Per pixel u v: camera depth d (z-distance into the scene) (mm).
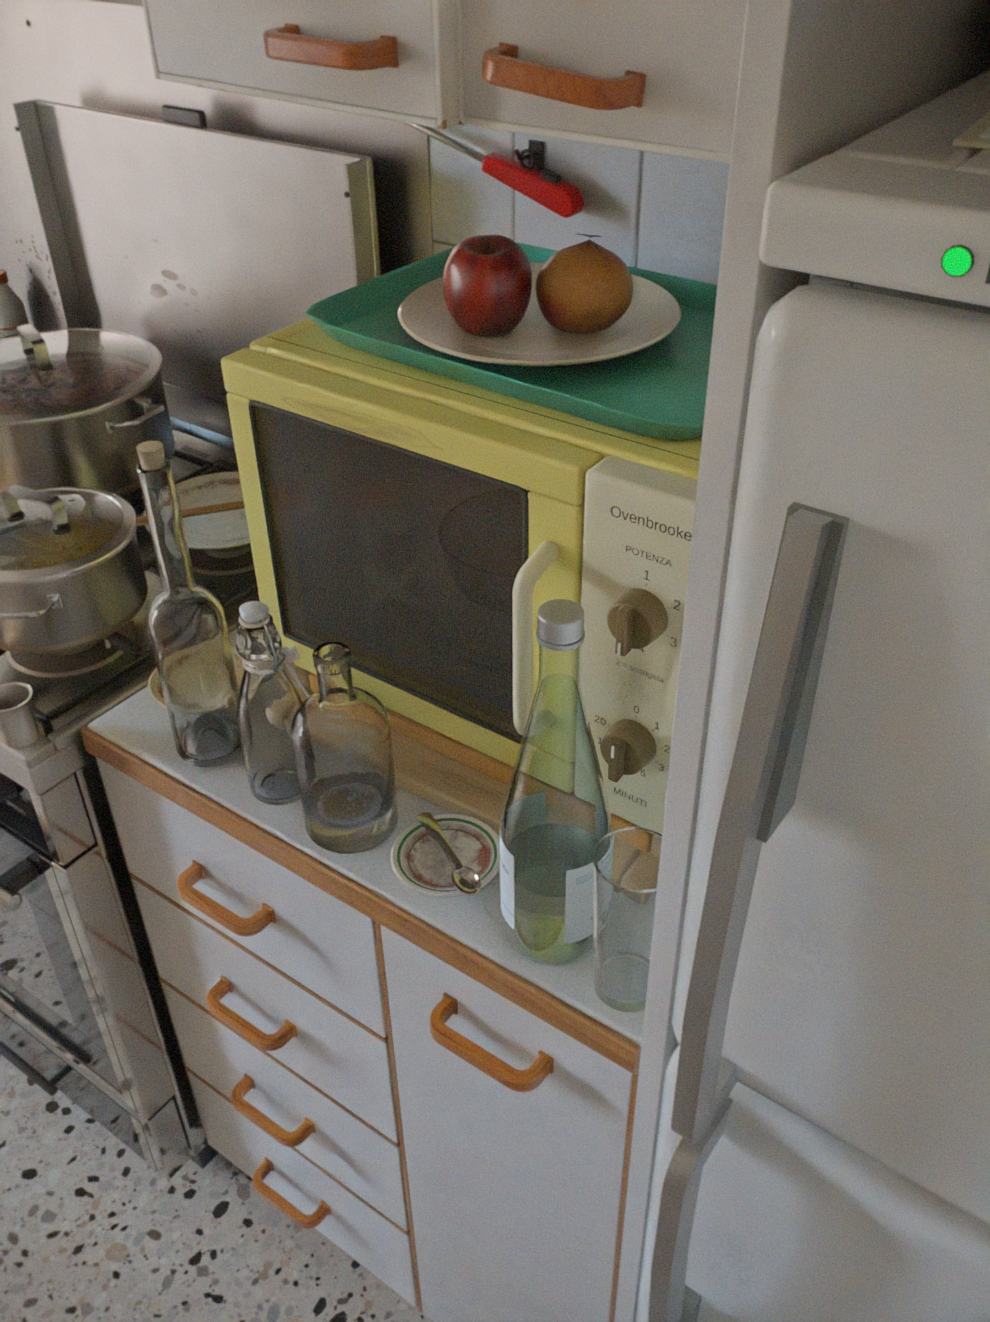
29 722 1133
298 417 940
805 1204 718
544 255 1105
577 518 817
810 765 541
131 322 1626
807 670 494
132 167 1466
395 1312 1519
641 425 810
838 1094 647
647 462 798
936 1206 663
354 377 928
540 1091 971
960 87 552
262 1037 1201
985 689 467
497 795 1032
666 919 726
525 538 855
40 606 1175
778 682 489
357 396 897
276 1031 1253
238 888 1130
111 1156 1702
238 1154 1543
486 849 988
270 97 902
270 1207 1636
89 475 1442
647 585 808
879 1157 654
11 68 1575
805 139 472
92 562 1175
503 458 830
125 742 1131
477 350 914
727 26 681
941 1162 624
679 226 1110
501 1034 963
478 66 791
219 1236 1604
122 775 1161
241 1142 1511
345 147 1301
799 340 442
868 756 518
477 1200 1156
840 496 463
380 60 797
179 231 1472
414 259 1321
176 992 1379
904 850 533
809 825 560
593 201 1152
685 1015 600
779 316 448
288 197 1332
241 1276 1560
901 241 406
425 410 874
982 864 510
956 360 413
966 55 600
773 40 431
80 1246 1597
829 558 470
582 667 888
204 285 1495
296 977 1152
